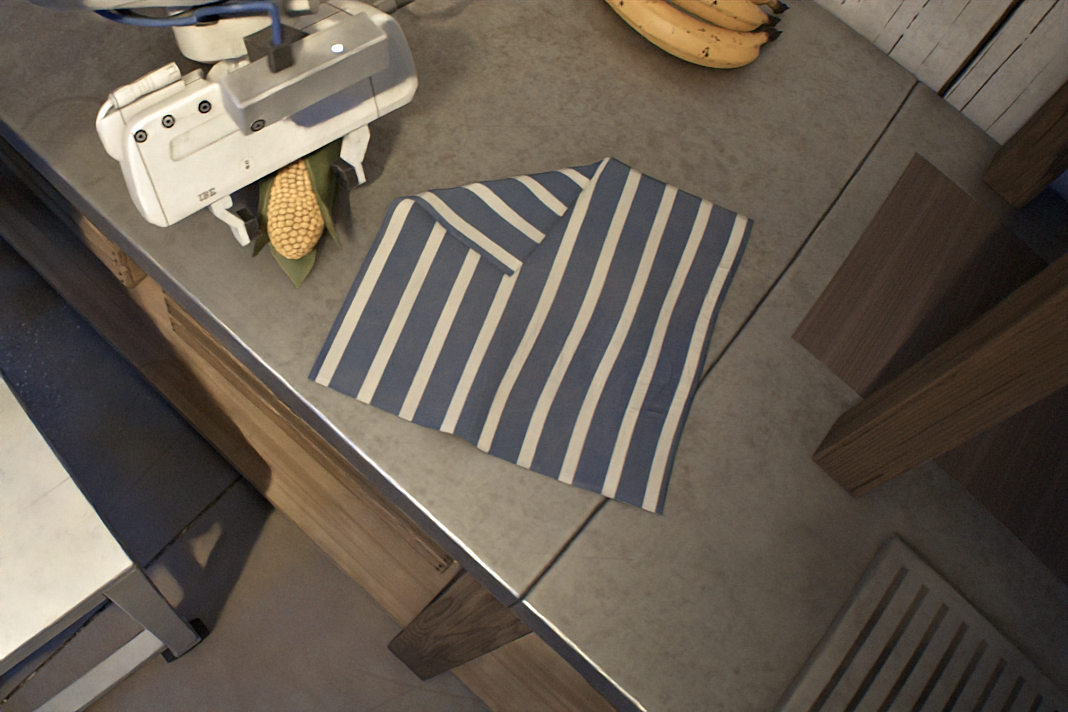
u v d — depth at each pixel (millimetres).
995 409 455
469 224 695
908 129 737
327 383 647
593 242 691
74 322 1503
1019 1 680
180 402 1235
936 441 508
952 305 667
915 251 687
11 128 740
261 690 1270
